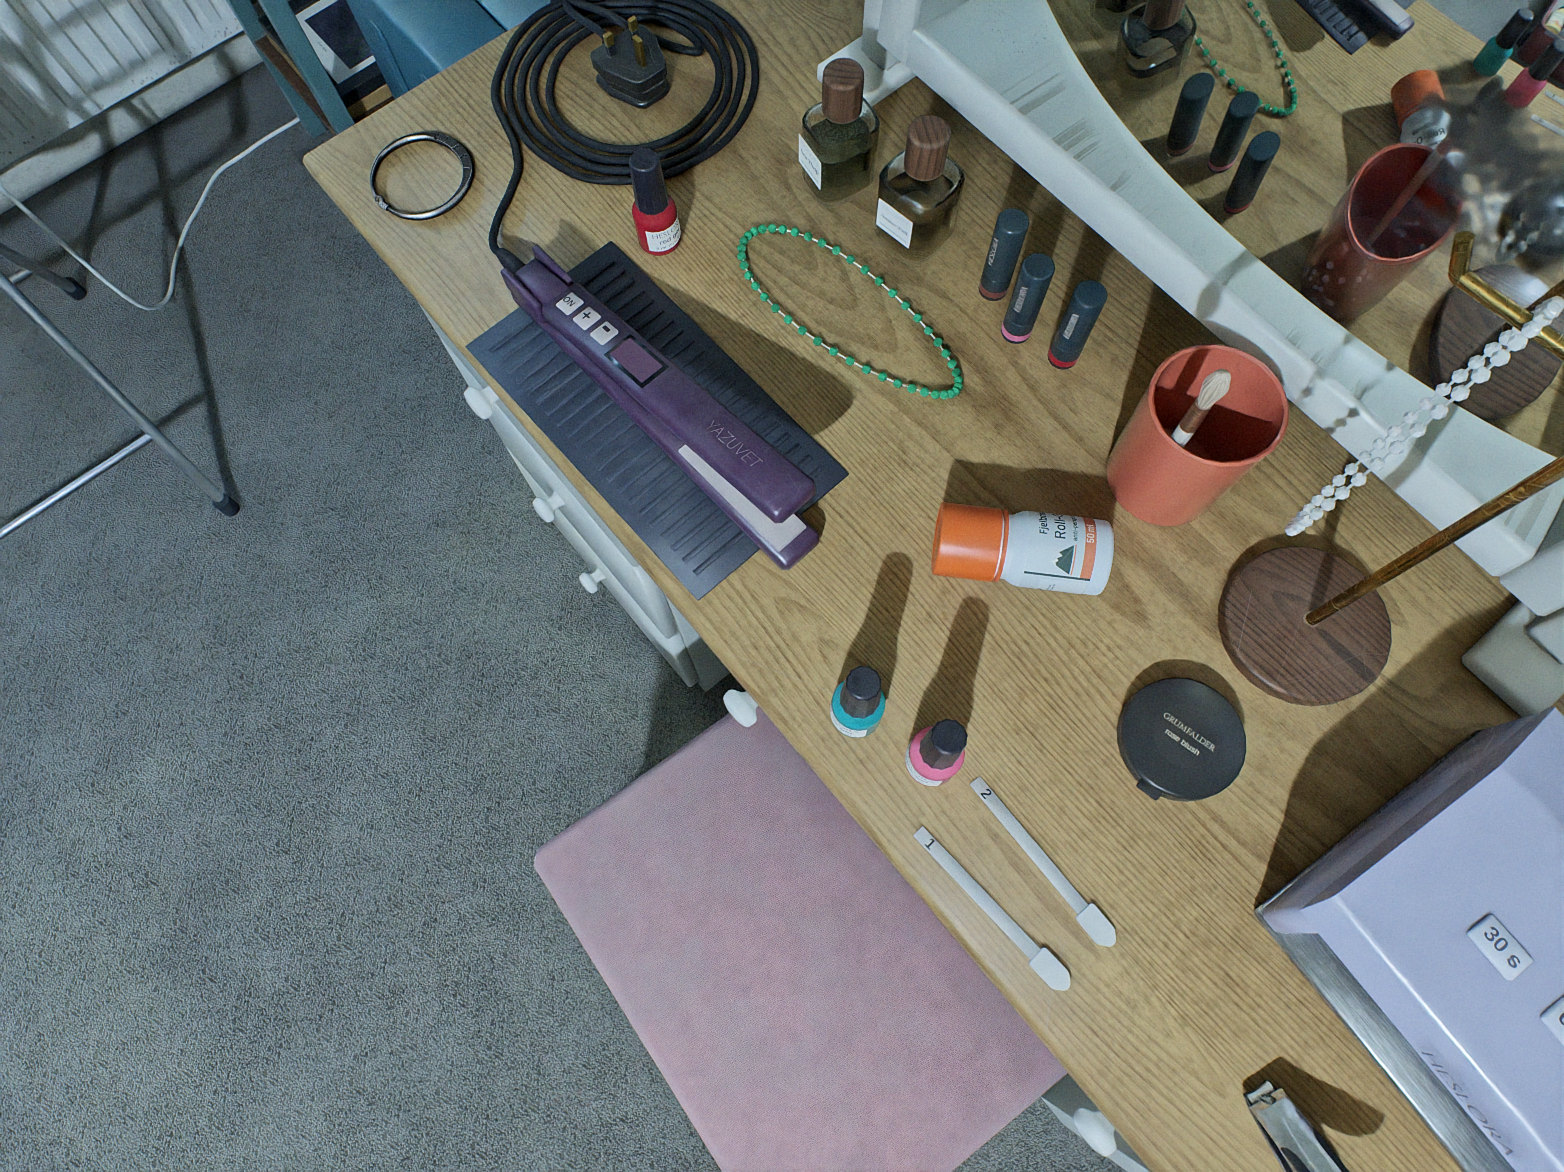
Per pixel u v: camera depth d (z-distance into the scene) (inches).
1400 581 24.54
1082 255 27.81
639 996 32.71
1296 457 25.68
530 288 26.04
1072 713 23.63
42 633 56.40
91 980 50.33
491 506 58.42
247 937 50.86
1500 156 17.06
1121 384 26.47
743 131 29.45
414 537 57.87
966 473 25.71
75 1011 49.87
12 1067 49.09
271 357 62.01
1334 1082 20.98
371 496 58.78
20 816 53.07
